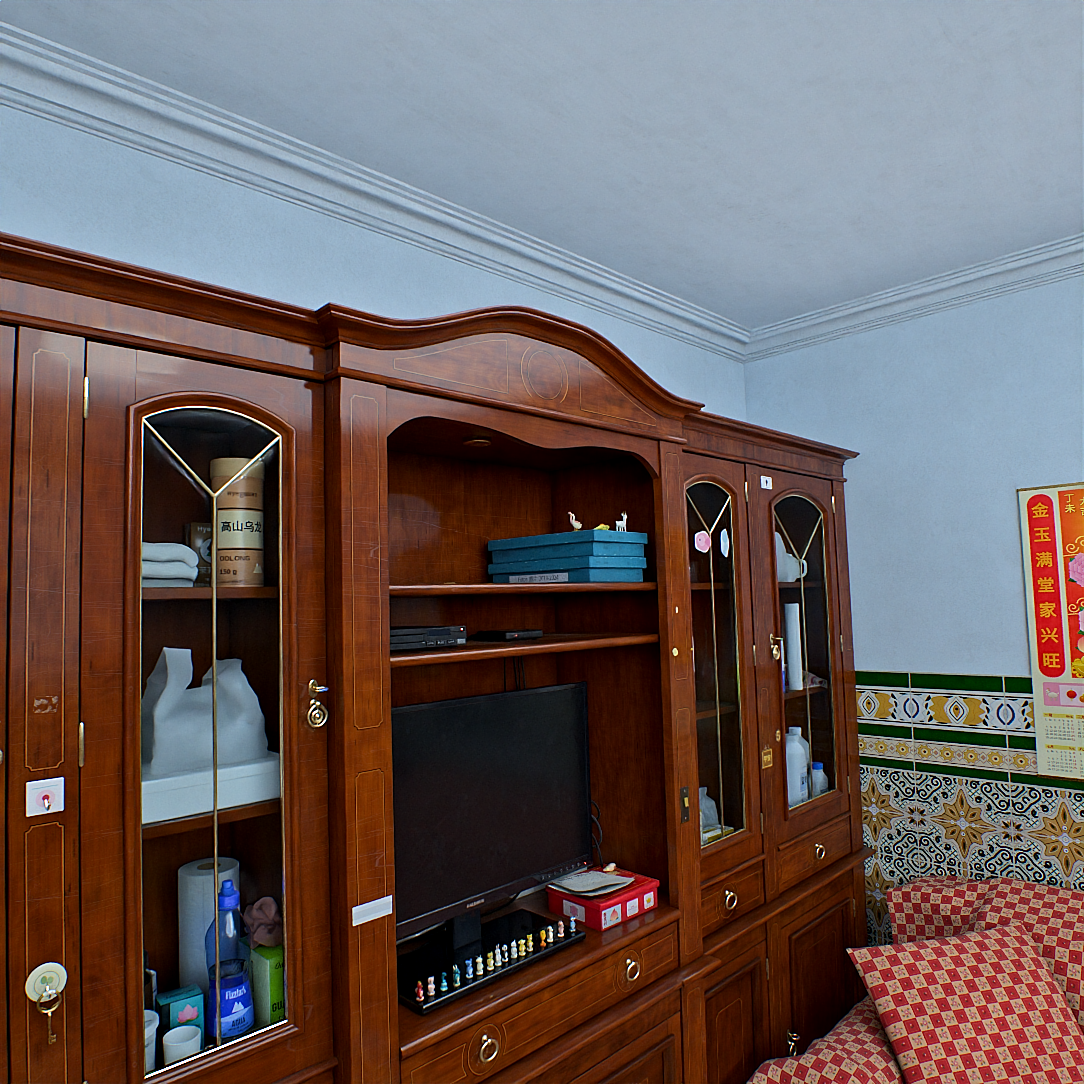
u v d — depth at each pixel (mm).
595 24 1317
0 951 914
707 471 2068
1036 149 1720
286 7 1252
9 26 1251
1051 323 2278
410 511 1865
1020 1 1271
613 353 1695
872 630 2639
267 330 1215
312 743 1224
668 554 1836
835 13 1300
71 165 1403
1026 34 1350
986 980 1886
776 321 2813
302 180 1711
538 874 1678
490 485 2049
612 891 1726
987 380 2402
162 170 1521
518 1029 1412
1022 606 2313
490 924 1665
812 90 1507
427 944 1607
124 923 1014
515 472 2116
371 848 1228
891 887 2549
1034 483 2300
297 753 1195
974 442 2425
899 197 1933
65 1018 952
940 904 2277
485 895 1572
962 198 1941
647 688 1940
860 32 1346
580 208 1956
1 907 919
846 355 2735
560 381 1620
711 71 1446
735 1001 1989
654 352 2627
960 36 1356
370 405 1291
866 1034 1900
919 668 2523
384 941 1230
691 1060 1756
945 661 2466
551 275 2261
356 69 1411
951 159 1760
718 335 2859
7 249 946
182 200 1545
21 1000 921
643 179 1826
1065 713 2210
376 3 1252
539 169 1771
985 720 2367
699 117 1589
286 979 1164
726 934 1936
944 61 1424
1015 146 1708
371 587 1266
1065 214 2029
